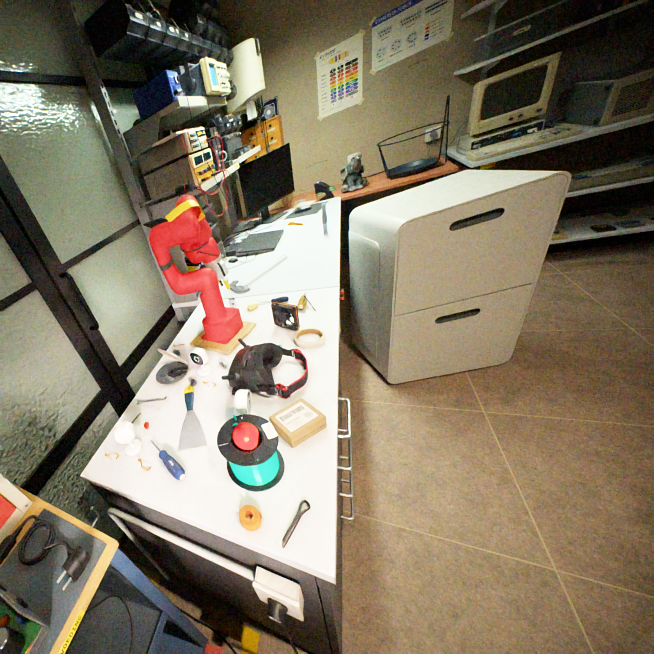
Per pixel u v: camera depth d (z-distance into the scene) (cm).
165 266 94.6
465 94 194.2
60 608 46.7
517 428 111.0
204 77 123.3
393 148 225.4
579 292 151.5
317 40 209.6
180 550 80.4
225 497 59.6
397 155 226.8
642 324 126.3
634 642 67.2
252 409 76.2
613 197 192.2
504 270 110.2
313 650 80.3
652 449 92.7
